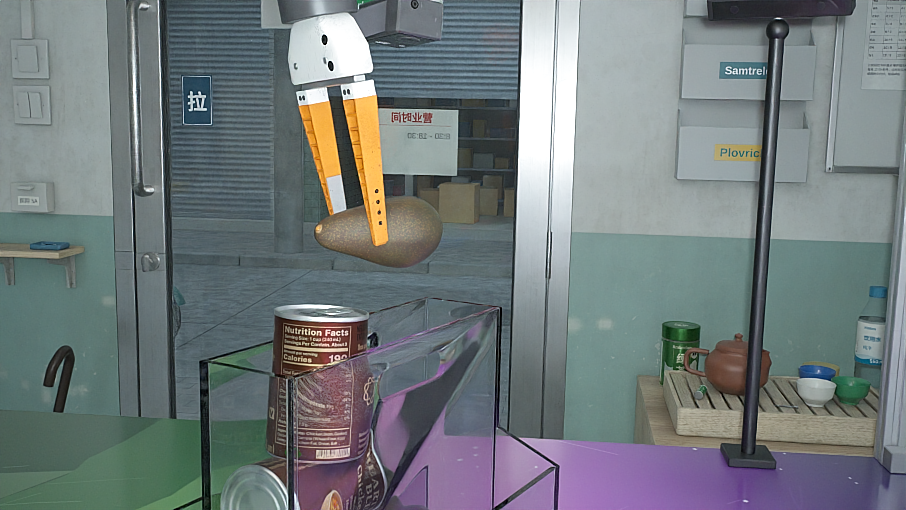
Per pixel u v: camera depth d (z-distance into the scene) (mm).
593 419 2026
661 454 1245
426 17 792
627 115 1926
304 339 720
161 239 2098
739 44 1876
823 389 1615
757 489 1133
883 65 1840
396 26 777
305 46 767
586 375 2014
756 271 1188
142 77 2049
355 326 733
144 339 2138
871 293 1834
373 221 773
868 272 1908
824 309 1930
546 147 1958
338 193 823
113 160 2083
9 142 2109
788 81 1826
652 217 1949
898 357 1200
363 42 745
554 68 1975
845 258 1910
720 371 1686
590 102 1932
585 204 1963
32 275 2147
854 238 1903
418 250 807
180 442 1254
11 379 2192
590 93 1929
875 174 1880
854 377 1689
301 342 720
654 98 1914
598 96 1928
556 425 2040
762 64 1827
